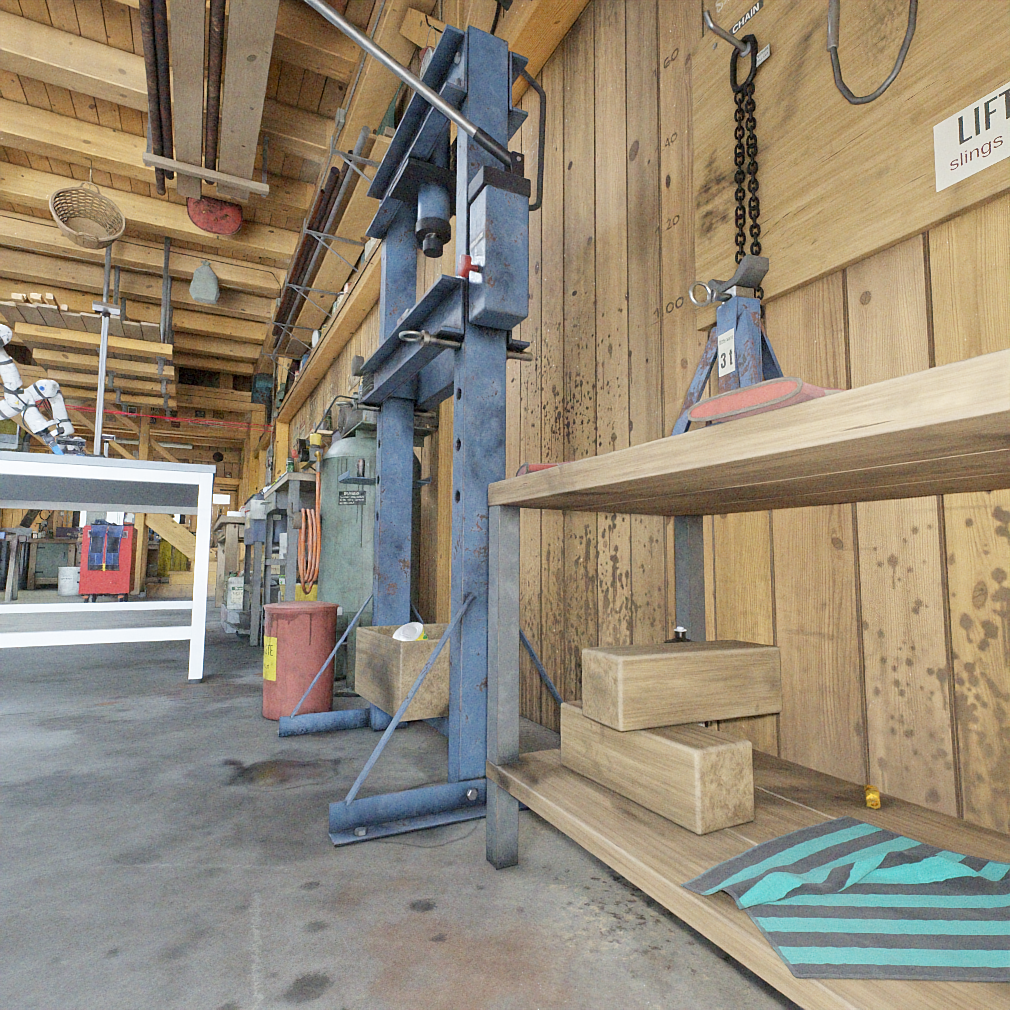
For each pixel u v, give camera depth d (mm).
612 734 897
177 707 2084
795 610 1110
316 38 3696
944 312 915
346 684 2314
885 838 751
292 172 5249
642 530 1494
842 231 1040
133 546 7205
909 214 944
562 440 1841
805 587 1094
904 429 453
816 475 687
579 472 827
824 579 1062
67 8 3744
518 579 1049
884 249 992
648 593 1464
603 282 1694
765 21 1210
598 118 1755
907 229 945
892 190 969
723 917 581
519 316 1265
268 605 1975
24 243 6003
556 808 839
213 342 9024
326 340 4637
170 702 2158
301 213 5423
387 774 1432
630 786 858
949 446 515
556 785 919
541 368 1980
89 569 6720
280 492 3199
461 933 822
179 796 1296
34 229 5959
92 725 1856
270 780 1391
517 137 2212
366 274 3586
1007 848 734
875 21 1010
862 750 990
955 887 637
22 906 889
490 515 1072
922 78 939
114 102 4155
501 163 1389
